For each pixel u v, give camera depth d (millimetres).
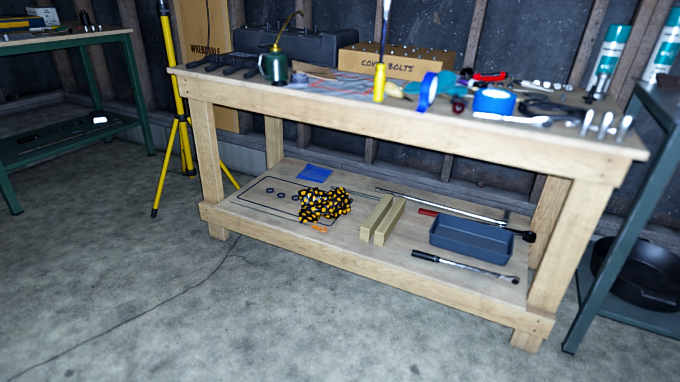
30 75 2739
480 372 1254
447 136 1075
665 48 1207
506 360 1299
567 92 1341
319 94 1170
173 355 1256
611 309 1257
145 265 1626
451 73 1242
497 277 1316
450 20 1605
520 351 1333
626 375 1270
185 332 1337
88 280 1534
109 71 2645
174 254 1697
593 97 1221
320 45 1493
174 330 1342
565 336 1347
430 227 1589
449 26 1616
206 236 1822
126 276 1564
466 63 1569
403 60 1368
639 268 1443
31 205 1982
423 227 1587
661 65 1228
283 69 1270
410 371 1245
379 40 1679
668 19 1190
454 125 1053
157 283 1537
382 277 1417
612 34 1250
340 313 1445
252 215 1606
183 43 2149
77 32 1981
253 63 1409
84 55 2413
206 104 1466
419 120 1089
